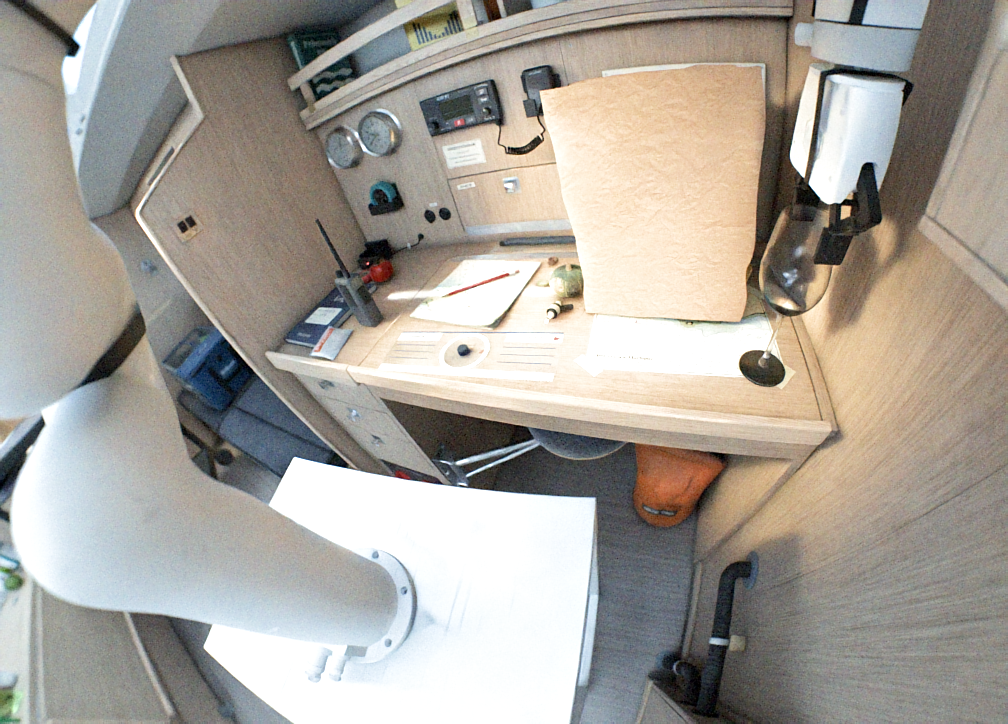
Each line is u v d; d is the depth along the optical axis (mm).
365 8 651
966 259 74
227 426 1229
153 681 526
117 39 265
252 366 716
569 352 516
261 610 145
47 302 63
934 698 73
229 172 588
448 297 711
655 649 717
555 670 211
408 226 932
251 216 665
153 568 91
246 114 584
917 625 110
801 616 264
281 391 796
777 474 429
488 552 305
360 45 546
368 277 893
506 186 724
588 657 670
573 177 408
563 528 306
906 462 173
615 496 1114
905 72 136
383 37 731
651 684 610
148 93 458
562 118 353
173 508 106
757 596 405
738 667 364
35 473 63
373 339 682
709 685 351
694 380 417
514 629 245
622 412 396
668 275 450
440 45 517
